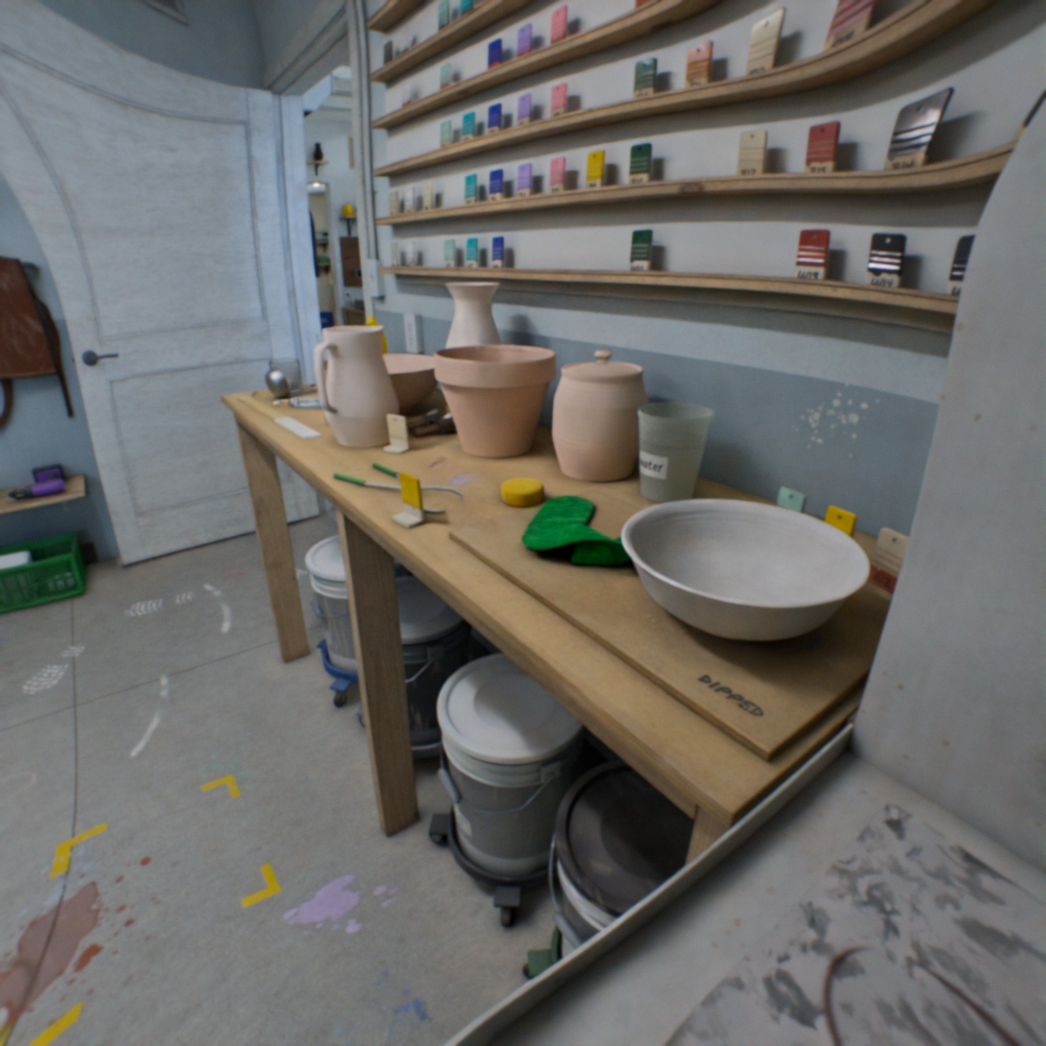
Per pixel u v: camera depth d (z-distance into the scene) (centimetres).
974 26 61.4
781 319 87.1
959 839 39.7
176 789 151.3
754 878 38.0
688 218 94.0
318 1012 103.5
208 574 261.2
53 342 229.5
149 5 221.8
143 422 254.2
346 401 116.3
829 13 69.6
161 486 267.5
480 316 126.8
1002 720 37.4
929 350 71.1
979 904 36.0
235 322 265.0
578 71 103.3
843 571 58.1
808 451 88.7
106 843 134.4
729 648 56.7
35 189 206.4
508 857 121.1
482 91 126.3
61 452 246.7
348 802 151.1
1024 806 37.9
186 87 221.5
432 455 117.0
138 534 266.1
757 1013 30.2
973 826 40.6
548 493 97.9
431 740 157.2
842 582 57.0
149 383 250.8
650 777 51.8
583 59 101.5
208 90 225.6
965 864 38.1
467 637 153.9
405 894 127.8
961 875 37.4
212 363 264.5
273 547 188.0
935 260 66.4
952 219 63.9
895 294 67.2
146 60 214.1
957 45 62.1
